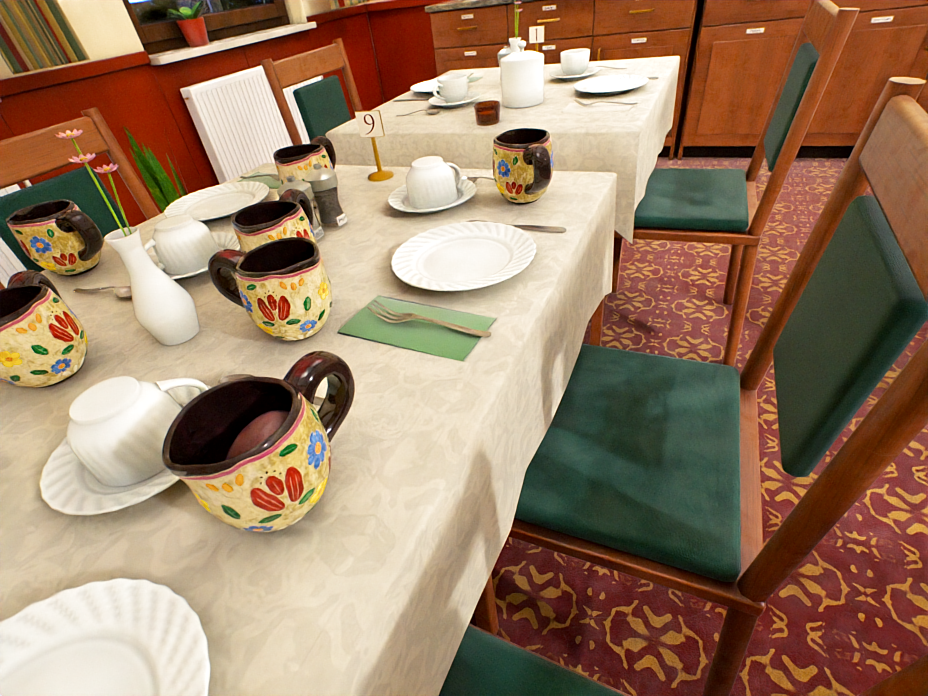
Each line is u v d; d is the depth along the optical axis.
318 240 0.774
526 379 0.543
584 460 0.724
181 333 0.574
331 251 0.736
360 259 0.704
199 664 0.281
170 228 0.689
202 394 0.344
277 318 0.509
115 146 1.151
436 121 1.283
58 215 0.707
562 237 0.683
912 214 0.430
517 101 1.271
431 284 0.589
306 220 0.633
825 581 1.009
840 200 0.628
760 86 2.571
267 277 0.483
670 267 2.019
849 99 2.463
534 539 0.682
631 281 1.971
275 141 2.915
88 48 2.097
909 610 0.953
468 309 0.569
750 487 0.698
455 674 0.526
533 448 0.631
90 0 2.076
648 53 2.678
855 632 0.934
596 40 2.741
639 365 0.871
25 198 1.008
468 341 0.516
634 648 0.953
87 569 0.359
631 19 2.623
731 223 1.260
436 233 0.703
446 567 0.408
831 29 0.981
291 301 0.502
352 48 3.547
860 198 0.558
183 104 2.501
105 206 1.141
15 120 1.922
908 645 0.909
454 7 2.919
